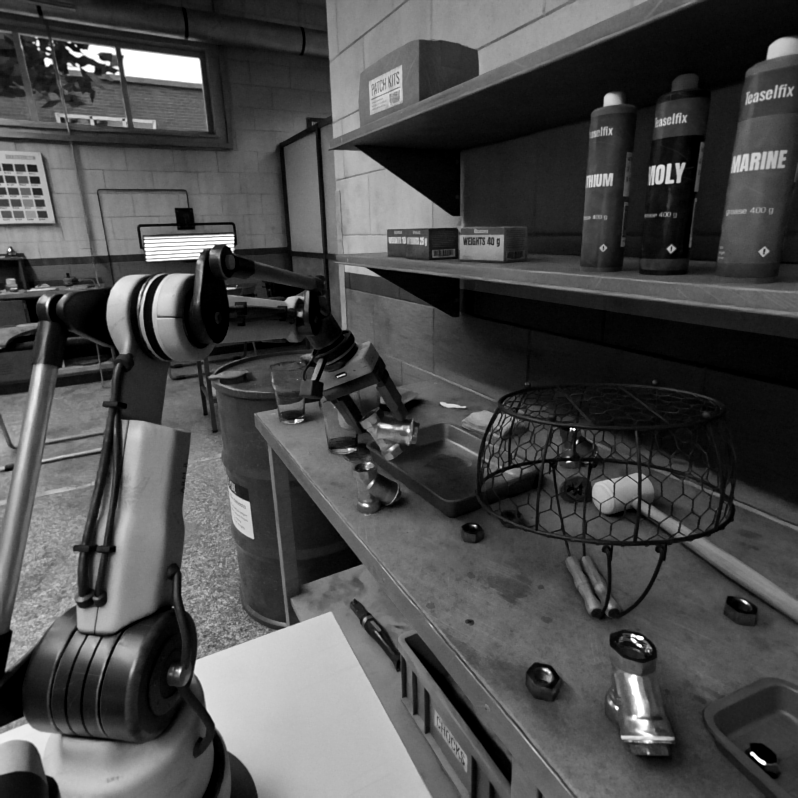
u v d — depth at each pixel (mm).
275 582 1781
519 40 1153
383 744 519
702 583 690
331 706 562
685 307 910
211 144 5428
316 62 5776
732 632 609
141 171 5228
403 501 919
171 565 363
